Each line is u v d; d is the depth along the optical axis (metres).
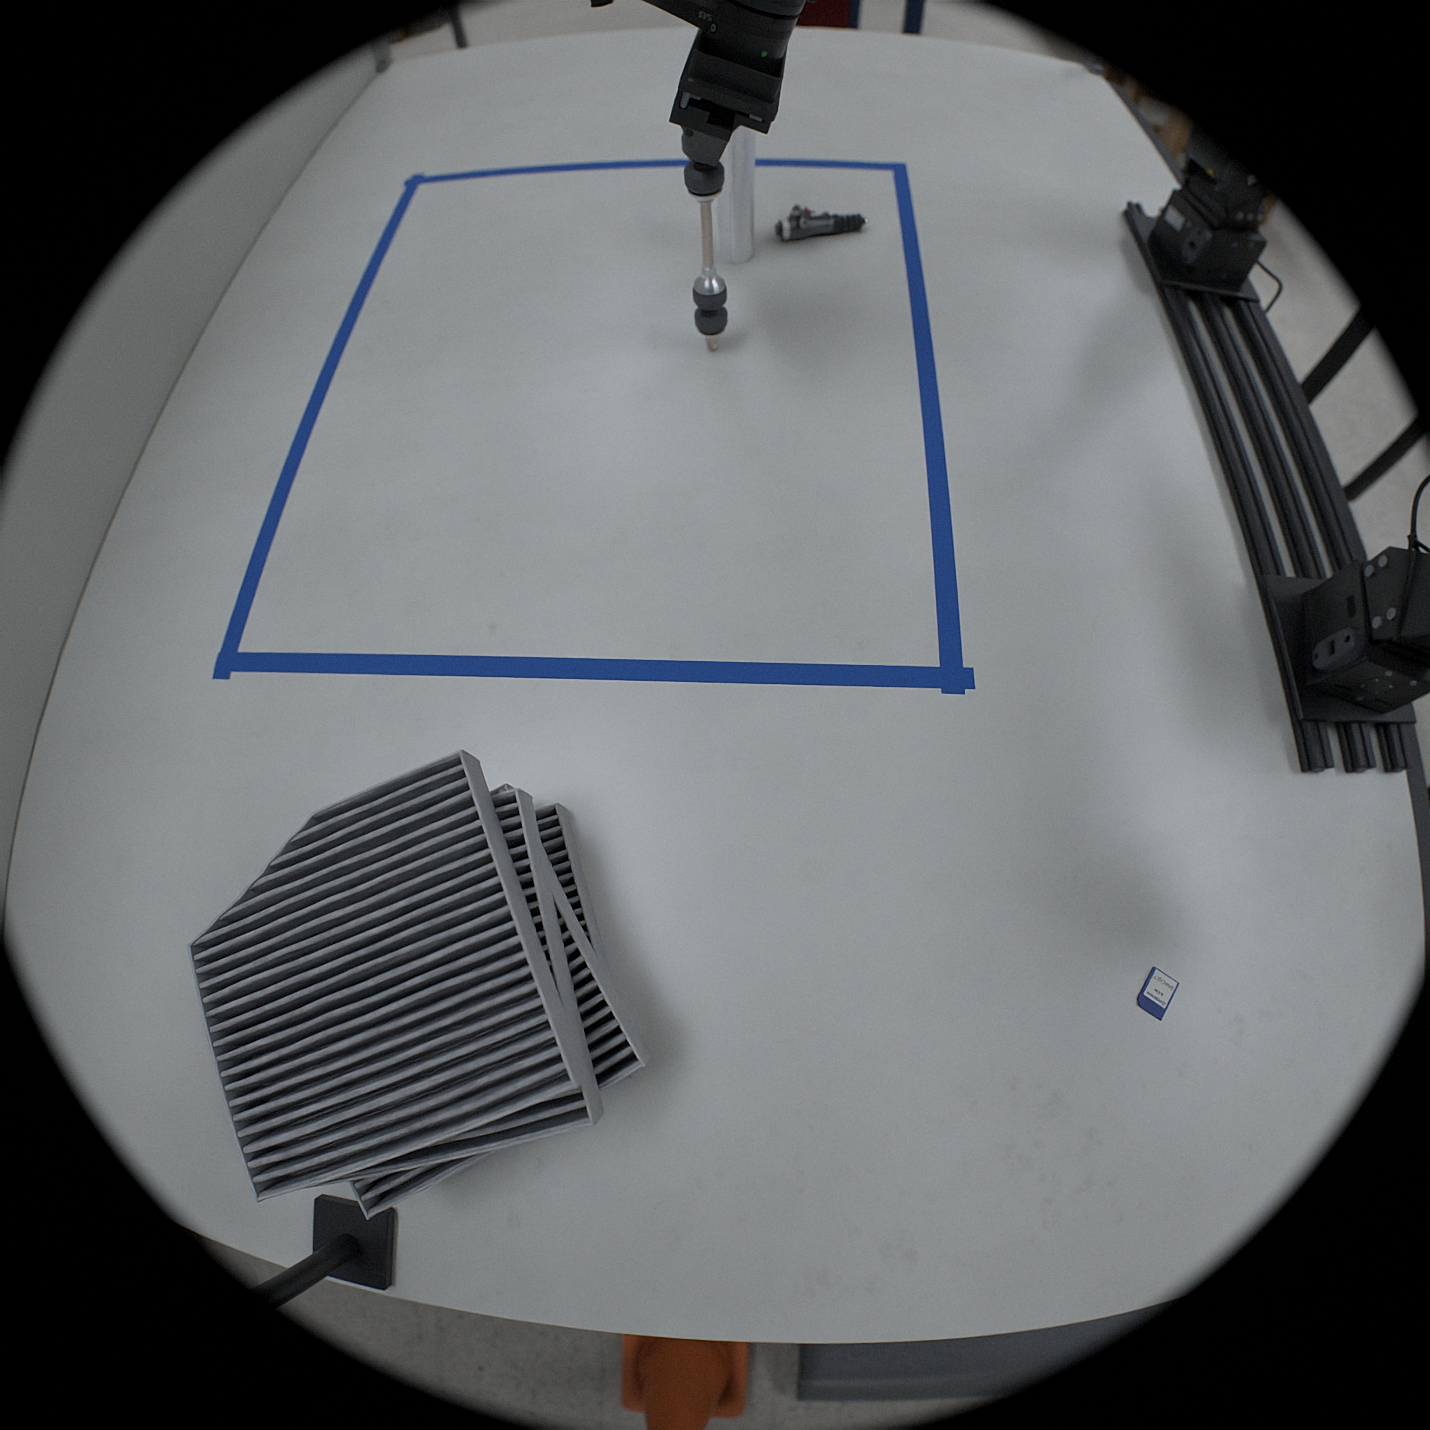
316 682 0.553
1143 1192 0.406
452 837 0.367
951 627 0.554
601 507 0.604
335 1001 0.341
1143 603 0.558
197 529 0.614
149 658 0.567
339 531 0.605
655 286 0.703
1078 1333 0.854
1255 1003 0.445
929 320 0.676
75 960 0.473
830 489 0.604
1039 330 0.671
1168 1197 0.403
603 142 0.813
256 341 0.705
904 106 0.835
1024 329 0.672
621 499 0.606
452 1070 0.325
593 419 0.640
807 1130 0.431
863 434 0.625
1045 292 0.692
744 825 0.503
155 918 0.486
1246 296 0.662
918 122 0.819
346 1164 0.317
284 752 0.532
